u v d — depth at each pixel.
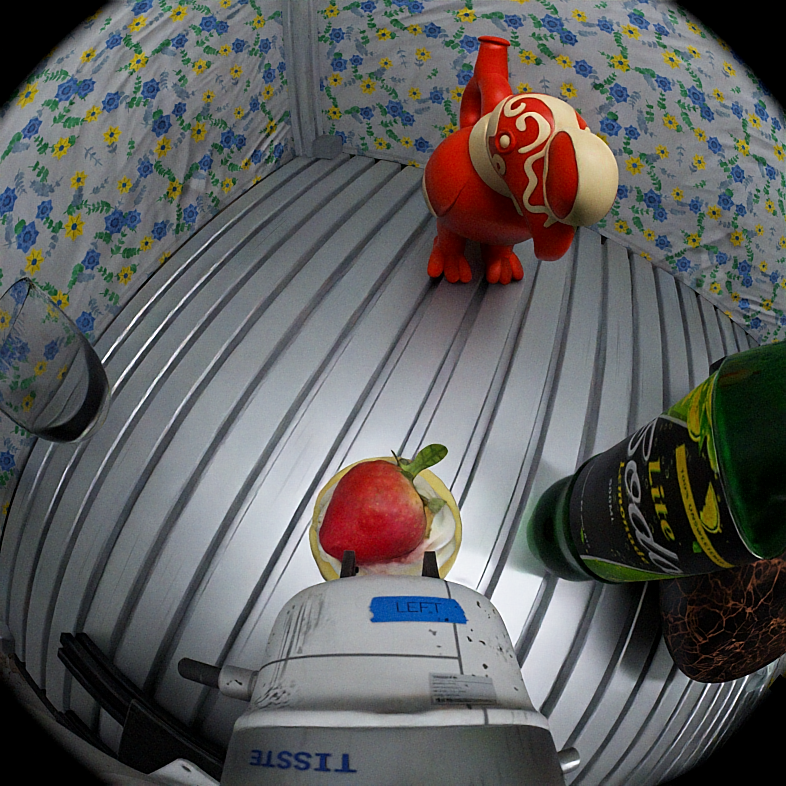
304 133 0.353
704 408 0.065
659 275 0.313
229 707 0.128
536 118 0.114
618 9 0.088
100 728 0.082
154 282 0.274
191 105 0.205
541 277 0.287
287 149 0.368
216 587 0.165
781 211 0.138
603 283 0.310
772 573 0.055
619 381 0.240
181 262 0.286
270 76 0.261
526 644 0.160
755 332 0.280
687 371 0.250
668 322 0.277
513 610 0.166
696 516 0.061
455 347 0.261
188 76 0.176
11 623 0.098
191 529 0.179
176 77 0.166
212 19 0.136
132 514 0.179
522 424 0.220
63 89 0.068
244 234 0.303
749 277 0.238
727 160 0.158
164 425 0.209
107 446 0.198
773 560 0.057
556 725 0.125
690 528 0.064
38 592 0.132
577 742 0.114
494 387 0.246
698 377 0.248
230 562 0.173
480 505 0.195
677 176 0.220
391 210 0.328
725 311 0.298
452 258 0.267
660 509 0.075
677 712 0.105
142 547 0.170
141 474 0.193
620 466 0.102
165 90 0.167
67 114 0.093
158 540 0.177
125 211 0.213
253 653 0.149
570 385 0.236
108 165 0.169
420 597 0.082
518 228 0.199
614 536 0.097
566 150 0.103
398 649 0.065
